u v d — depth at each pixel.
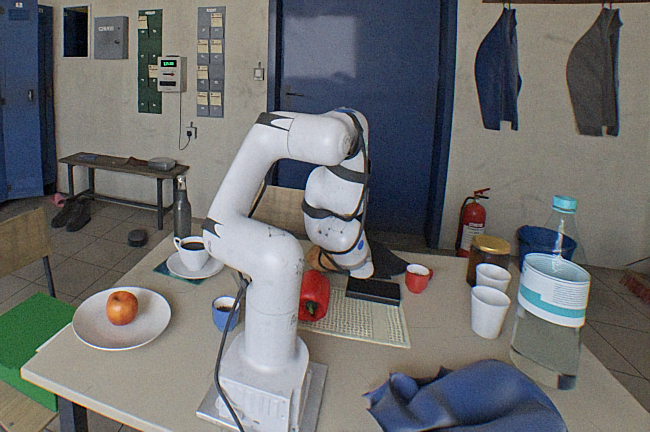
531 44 2.142
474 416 0.467
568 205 0.523
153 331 0.668
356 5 2.656
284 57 2.866
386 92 2.638
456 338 0.644
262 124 0.637
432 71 2.519
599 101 1.922
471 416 0.468
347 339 0.661
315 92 2.810
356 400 0.523
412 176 2.620
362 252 0.680
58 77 3.397
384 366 0.588
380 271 0.876
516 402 0.482
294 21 2.817
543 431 0.433
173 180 3.009
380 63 2.636
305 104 2.843
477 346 0.621
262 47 2.739
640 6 1.932
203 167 2.976
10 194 2.919
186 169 2.942
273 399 0.453
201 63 2.886
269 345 0.491
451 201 2.383
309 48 2.797
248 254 0.503
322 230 0.702
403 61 2.581
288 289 0.483
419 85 2.557
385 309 0.743
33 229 1.158
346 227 0.671
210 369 0.592
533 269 0.544
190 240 0.956
